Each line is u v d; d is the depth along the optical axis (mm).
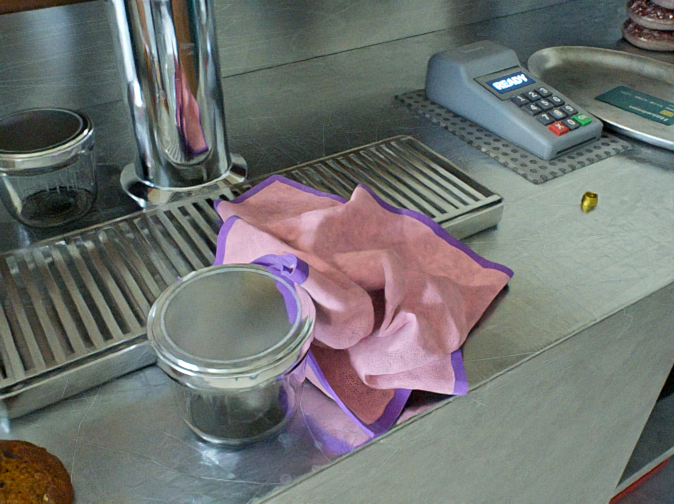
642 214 539
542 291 460
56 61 644
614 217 535
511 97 626
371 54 814
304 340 323
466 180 546
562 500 633
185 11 460
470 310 431
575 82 748
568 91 727
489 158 610
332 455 351
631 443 658
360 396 378
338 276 377
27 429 362
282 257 350
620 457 663
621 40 866
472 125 657
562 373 471
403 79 753
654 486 1218
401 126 659
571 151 616
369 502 412
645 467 870
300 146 623
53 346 379
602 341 459
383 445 367
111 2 458
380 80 750
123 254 481
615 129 647
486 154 616
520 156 608
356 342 367
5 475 322
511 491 542
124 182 554
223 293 347
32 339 383
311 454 351
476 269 468
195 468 344
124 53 477
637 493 1206
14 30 610
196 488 334
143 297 413
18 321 395
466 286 456
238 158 586
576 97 715
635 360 539
